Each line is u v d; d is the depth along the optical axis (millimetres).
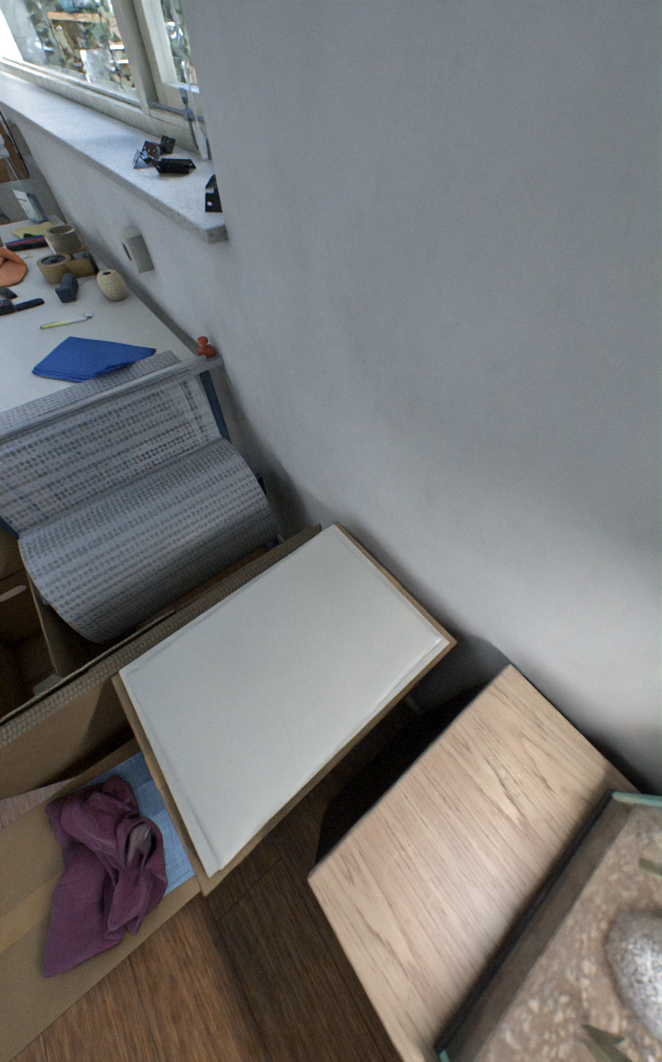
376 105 284
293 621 596
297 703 526
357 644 574
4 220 1529
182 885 671
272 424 846
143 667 556
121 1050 764
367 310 407
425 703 1017
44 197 1558
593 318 242
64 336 979
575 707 476
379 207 328
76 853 666
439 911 366
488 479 392
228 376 923
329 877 381
